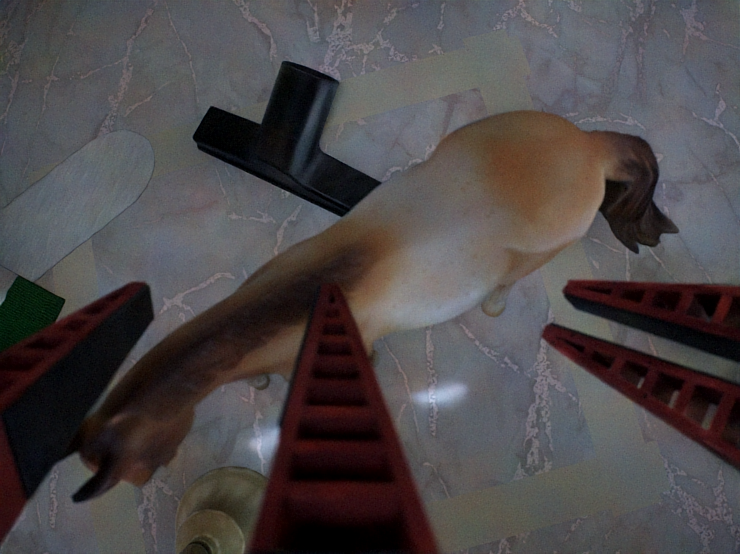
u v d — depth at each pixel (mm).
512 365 400
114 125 452
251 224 430
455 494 388
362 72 446
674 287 144
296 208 430
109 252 434
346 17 456
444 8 452
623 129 425
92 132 452
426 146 432
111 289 428
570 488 383
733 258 403
